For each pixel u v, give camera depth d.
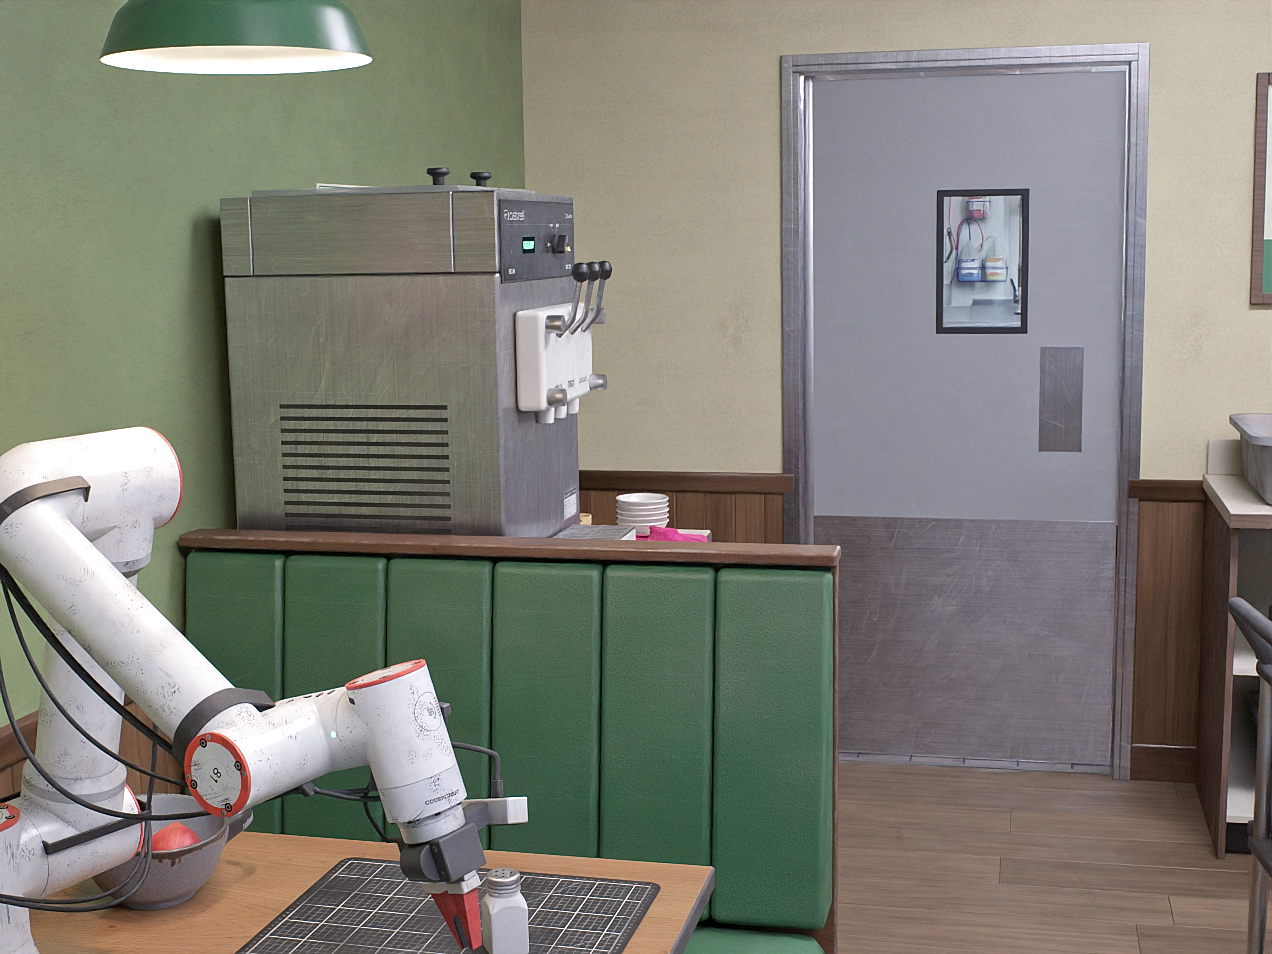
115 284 2.687
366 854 2.261
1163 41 4.412
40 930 2.018
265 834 2.342
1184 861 4.102
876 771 4.848
